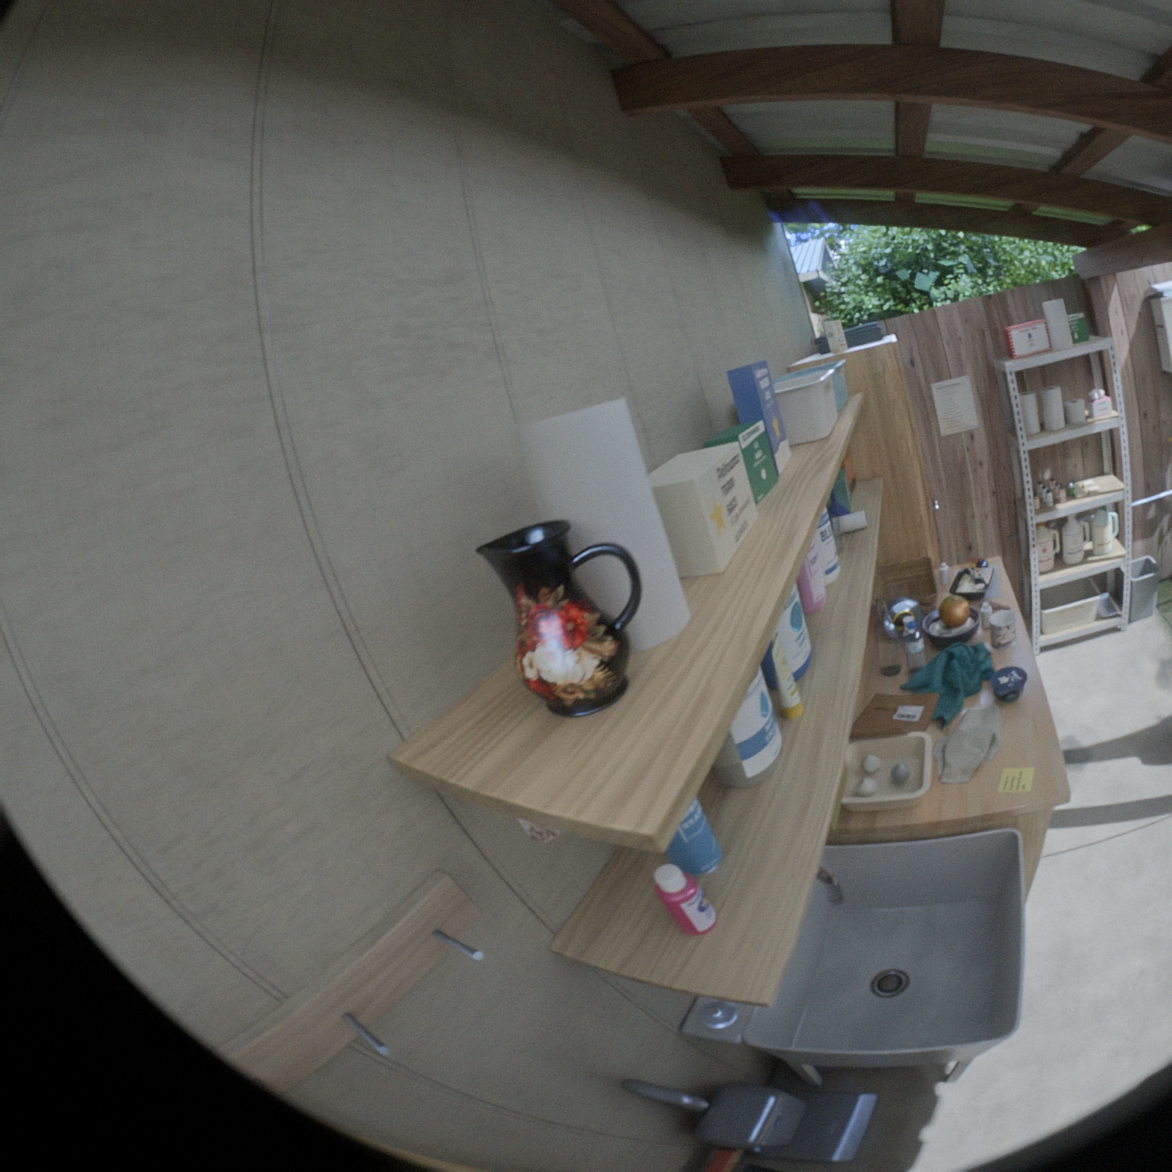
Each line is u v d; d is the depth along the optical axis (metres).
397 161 0.487
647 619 0.468
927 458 2.680
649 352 0.990
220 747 0.197
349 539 0.373
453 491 0.500
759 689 0.640
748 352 1.610
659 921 0.397
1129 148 1.132
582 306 0.807
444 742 0.349
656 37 1.027
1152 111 0.690
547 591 0.372
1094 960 0.517
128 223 0.195
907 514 1.988
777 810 0.559
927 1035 0.382
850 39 0.953
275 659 0.273
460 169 0.588
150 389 0.221
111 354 0.188
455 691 0.426
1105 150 1.140
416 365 0.486
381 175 0.464
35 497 0.112
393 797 0.315
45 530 0.116
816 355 2.508
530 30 0.793
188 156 0.242
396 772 0.330
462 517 0.503
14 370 0.100
